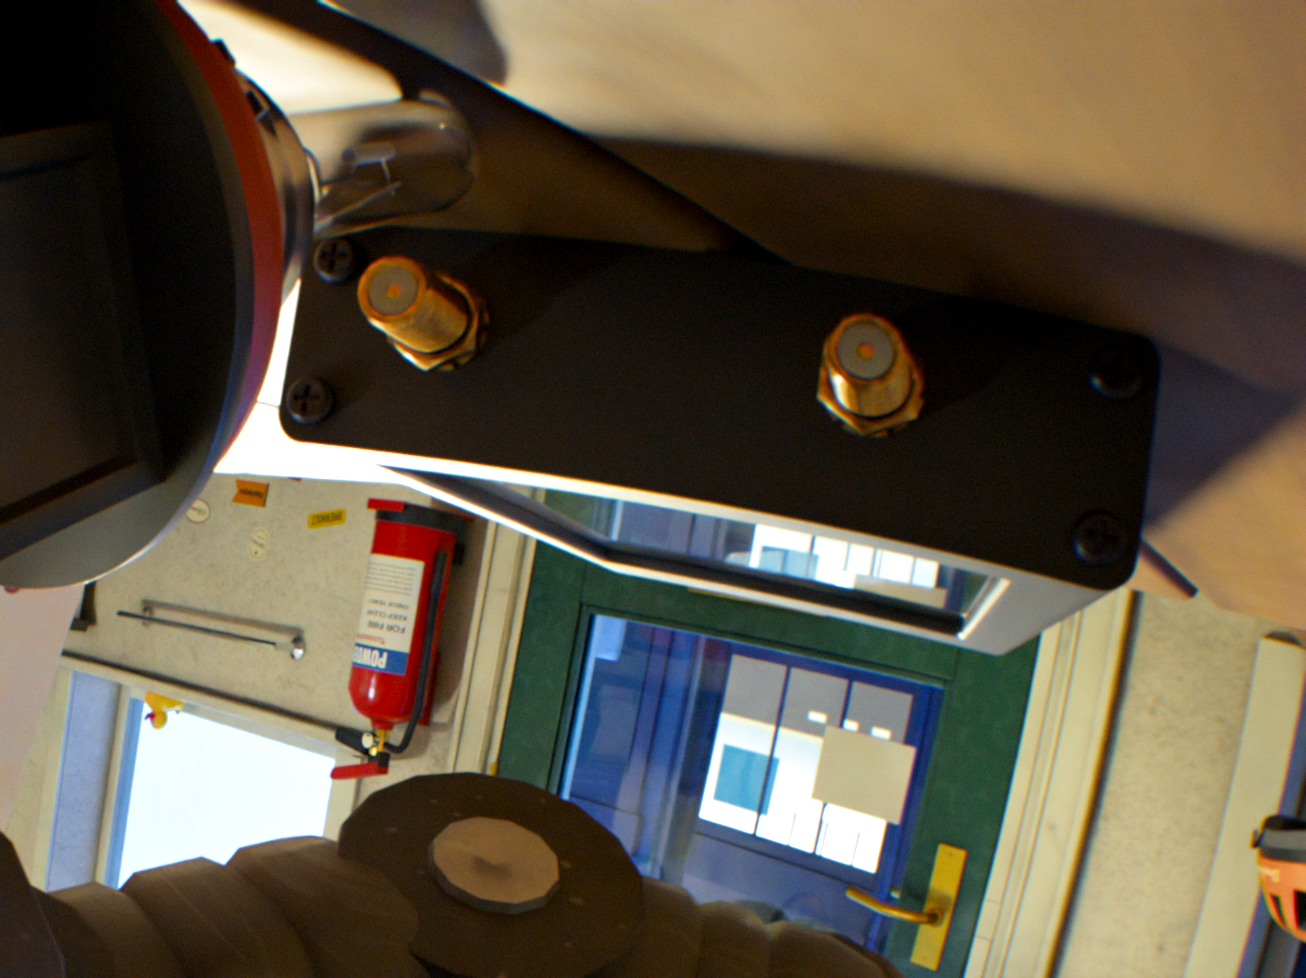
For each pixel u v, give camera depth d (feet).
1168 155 0.169
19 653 1.413
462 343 0.345
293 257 0.195
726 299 0.317
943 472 0.300
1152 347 0.267
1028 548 0.294
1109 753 4.835
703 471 0.329
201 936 0.176
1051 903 5.042
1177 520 0.465
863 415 0.301
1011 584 0.329
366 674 7.611
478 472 0.375
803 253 0.294
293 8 0.220
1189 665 4.512
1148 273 0.226
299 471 1.268
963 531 0.301
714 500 0.330
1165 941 4.673
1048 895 5.052
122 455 0.166
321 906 0.182
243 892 0.184
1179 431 0.337
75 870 11.786
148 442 0.167
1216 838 4.472
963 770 5.394
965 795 5.393
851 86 0.190
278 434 0.969
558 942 0.184
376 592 7.507
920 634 0.664
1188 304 0.233
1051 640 5.007
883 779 5.777
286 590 9.004
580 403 0.341
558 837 0.201
